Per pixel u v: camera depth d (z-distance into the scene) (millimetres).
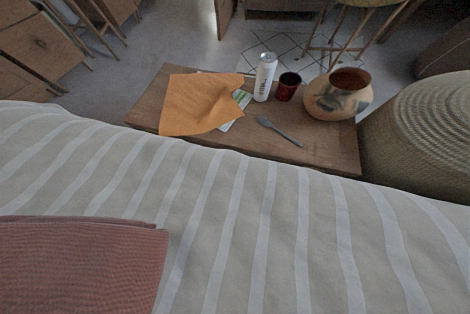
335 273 293
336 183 380
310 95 488
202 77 677
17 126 466
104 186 387
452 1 1561
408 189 475
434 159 390
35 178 406
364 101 451
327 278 290
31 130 463
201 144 582
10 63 1062
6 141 451
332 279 288
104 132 466
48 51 1150
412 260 304
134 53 1530
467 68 1037
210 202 356
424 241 316
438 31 1421
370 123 522
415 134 413
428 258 308
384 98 1160
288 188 363
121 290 252
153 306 273
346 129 533
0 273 265
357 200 350
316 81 496
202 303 283
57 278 260
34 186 398
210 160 401
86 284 251
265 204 353
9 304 254
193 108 596
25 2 1068
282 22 1691
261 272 294
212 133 546
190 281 299
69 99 1262
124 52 1536
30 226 288
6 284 261
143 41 1616
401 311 279
